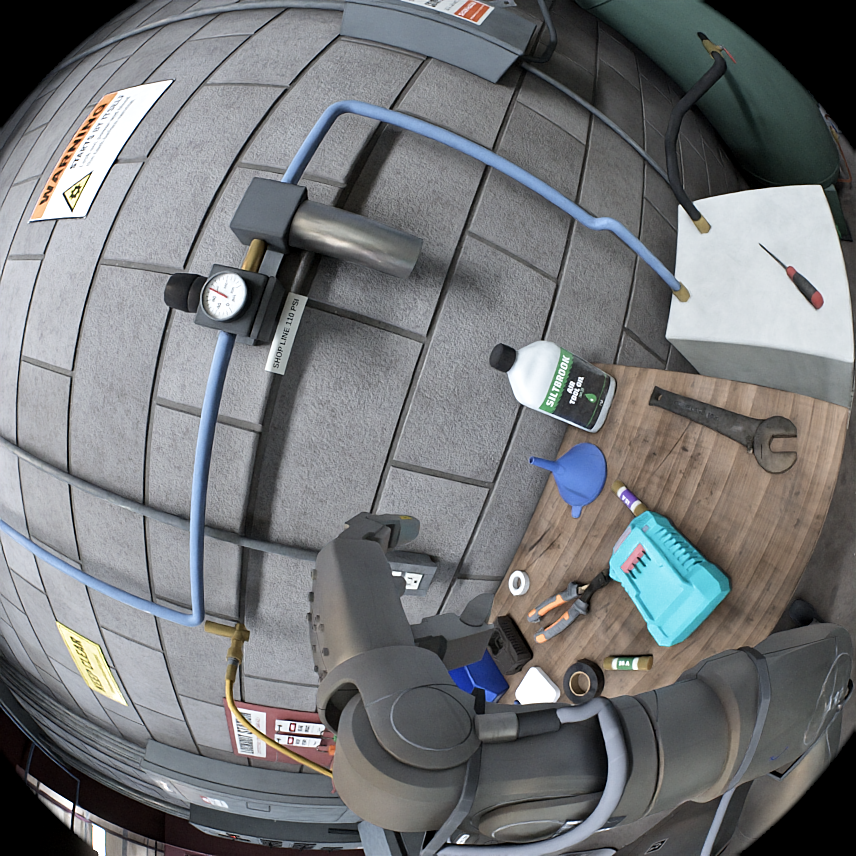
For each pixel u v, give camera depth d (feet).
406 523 0.800
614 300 1.854
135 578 1.435
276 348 1.413
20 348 0.837
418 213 1.415
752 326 1.154
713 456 0.989
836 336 0.555
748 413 0.846
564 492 1.708
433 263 1.508
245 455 1.494
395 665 0.320
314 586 0.536
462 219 1.478
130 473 1.319
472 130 1.326
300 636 1.845
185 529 1.408
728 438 0.930
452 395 1.713
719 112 0.883
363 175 1.285
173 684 1.687
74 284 0.932
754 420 0.796
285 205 1.005
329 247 1.165
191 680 1.710
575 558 1.604
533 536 1.988
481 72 1.135
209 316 0.980
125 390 1.218
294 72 0.925
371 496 1.733
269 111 1.012
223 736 1.959
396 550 1.857
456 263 1.549
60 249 0.804
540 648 1.585
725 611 0.730
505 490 1.956
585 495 1.609
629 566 1.023
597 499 1.582
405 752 0.204
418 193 1.383
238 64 0.766
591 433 1.743
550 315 1.765
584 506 1.658
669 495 1.168
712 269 1.420
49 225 0.686
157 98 0.661
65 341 0.998
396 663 0.324
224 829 2.111
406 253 1.213
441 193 1.410
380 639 0.382
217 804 1.689
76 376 1.081
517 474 1.951
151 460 1.344
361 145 1.224
